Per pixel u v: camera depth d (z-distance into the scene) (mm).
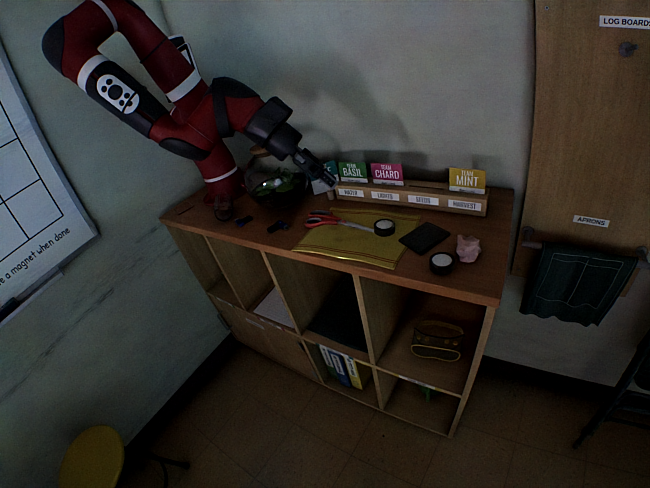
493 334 1059
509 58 533
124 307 1086
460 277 515
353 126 879
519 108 587
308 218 788
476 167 741
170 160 1169
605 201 557
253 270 1193
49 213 786
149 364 1207
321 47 764
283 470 1040
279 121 572
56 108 743
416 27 603
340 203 844
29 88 651
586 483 673
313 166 601
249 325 1288
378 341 845
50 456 795
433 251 591
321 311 1101
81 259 915
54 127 754
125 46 881
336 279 1173
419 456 977
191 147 557
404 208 748
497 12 486
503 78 568
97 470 709
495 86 590
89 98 830
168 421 1301
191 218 1015
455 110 682
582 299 650
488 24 512
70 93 769
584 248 653
